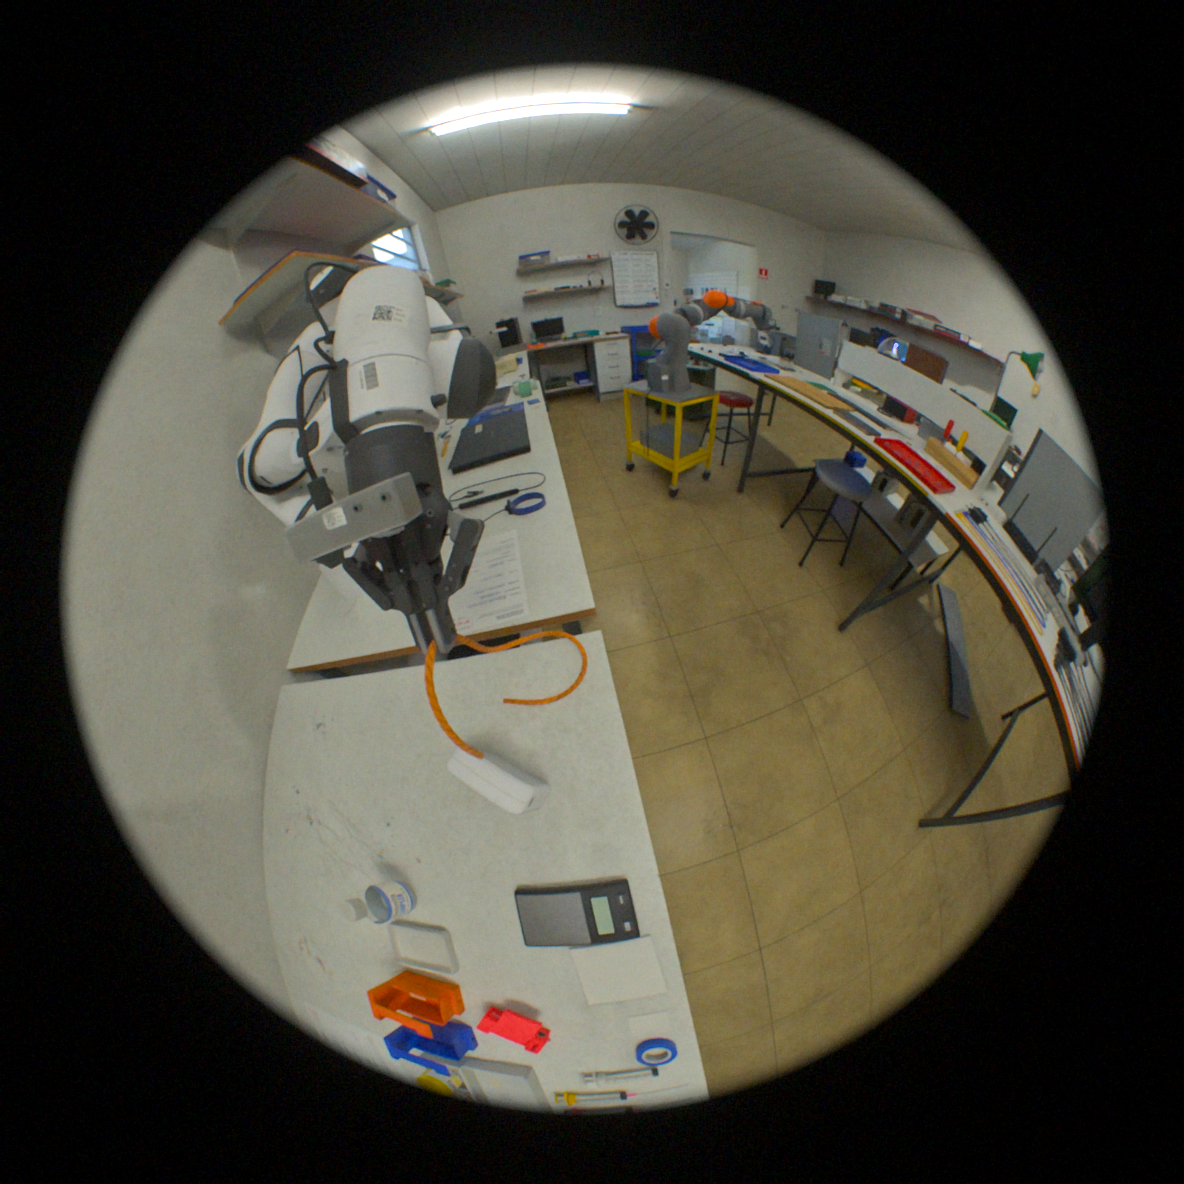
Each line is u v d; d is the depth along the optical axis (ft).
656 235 5.895
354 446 0.488
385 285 0.385
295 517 1.174
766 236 5.249
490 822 0.876
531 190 4.048
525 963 0.496
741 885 1.936
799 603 3.985
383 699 1.231
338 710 1.202
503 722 1.128
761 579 4.365
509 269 6.588
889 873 1.296
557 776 0.975
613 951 0.517
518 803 0.695
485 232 5.169
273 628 1.366
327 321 0.871
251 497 1.221
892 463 1.954
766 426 7.858
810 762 2.622
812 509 4.432
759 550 4.734
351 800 0.906
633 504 5.864
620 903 0.618
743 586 4.337
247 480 0.902
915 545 2.003
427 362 0.547
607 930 0.556
